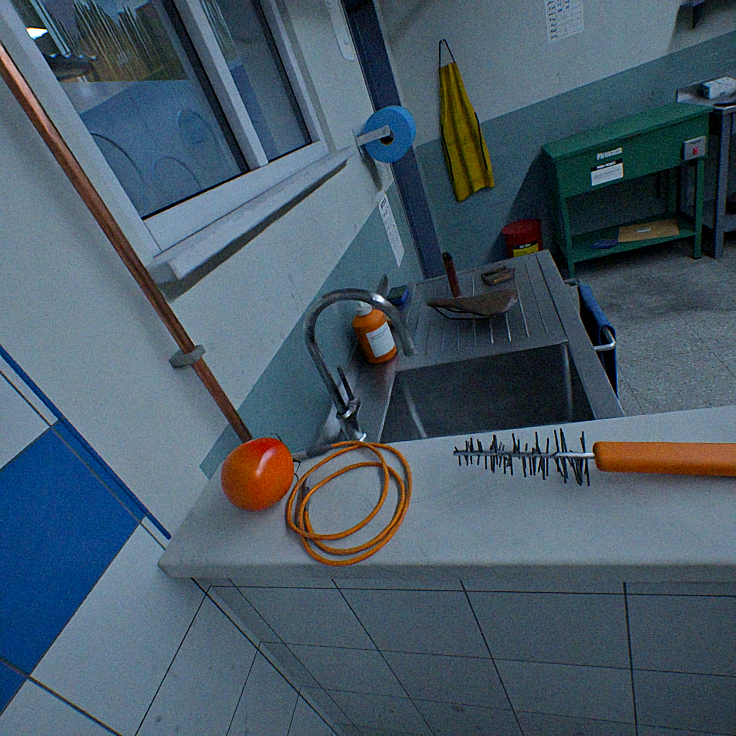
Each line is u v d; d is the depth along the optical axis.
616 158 2.483
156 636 0.473
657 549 0.319
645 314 2.411
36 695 0.361
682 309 2.336
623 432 0.417
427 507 0.422
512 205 3.246
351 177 1.493
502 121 2.958
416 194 3.071
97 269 0.497
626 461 0.356
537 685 0.523
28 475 0.385
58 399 0.429
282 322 0.869
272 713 0.622
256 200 0.845
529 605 0.430
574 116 2.858
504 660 0.505
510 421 1.129
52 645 0.378
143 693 0.448
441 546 0.382
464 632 0.488
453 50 2.796
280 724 0.634
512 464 0.431
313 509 0.473
